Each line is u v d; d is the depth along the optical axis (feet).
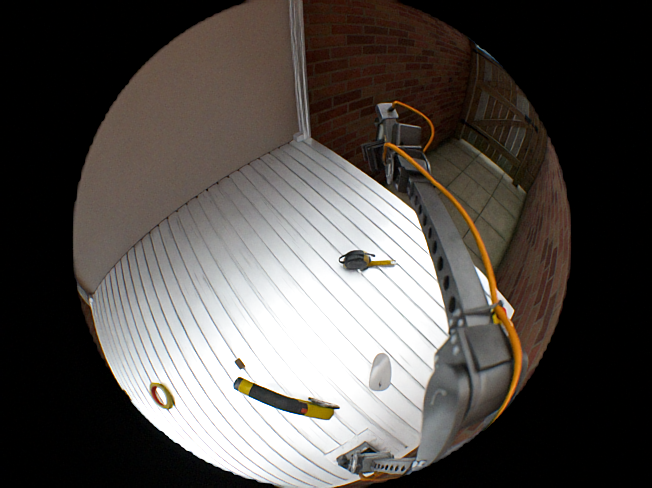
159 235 2.636
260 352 1.917
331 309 2.129
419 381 1.704
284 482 1.011
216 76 1.951
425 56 3.863
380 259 2.383
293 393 1.713
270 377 1.792
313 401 1.496
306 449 1.382
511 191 7.033
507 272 4.230
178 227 2.689
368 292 2.203
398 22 2.605
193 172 2.691
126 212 2.194
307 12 1.847
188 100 1.940
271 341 2.011
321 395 1.702
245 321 2.073
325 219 2.714
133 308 2.073
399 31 2.866
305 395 1.703
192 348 1.899
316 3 1.701
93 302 2.002
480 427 0.855
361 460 0.931
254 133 2.956
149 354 1.792
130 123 1.516
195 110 2.107
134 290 2.221
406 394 1.650
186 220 2.743
